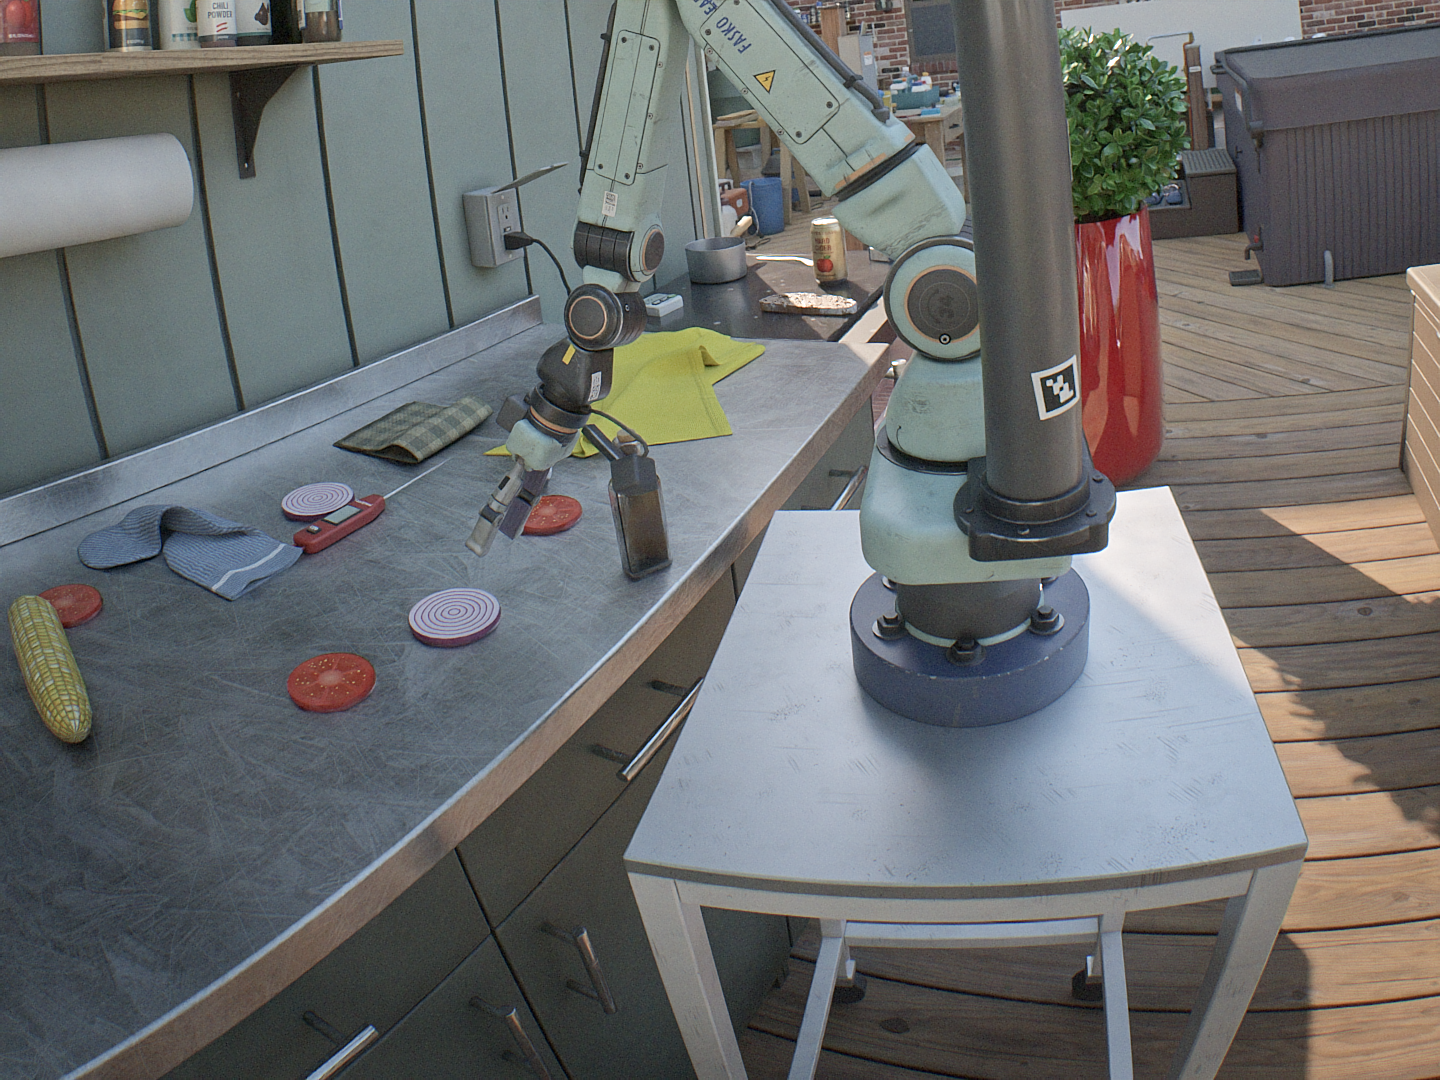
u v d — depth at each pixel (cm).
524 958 40.3
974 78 41.6
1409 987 43.7
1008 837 33.1
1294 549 158.1
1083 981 62.6
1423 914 54.5
